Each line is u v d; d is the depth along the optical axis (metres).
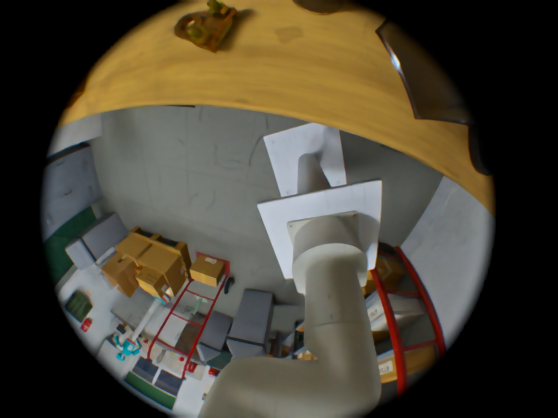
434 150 0.089
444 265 0.634
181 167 1.122
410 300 0.720
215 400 0.083
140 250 1.391
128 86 0.102
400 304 0.702
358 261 0.210
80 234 1.180
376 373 0.081
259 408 0.077
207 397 0.088
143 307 2.397
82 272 1.475
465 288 0.413
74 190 1.069
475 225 0.450
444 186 0.738
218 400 0.083
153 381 1.603
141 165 1.179
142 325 1.949
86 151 1.113
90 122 0.863
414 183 0.853
